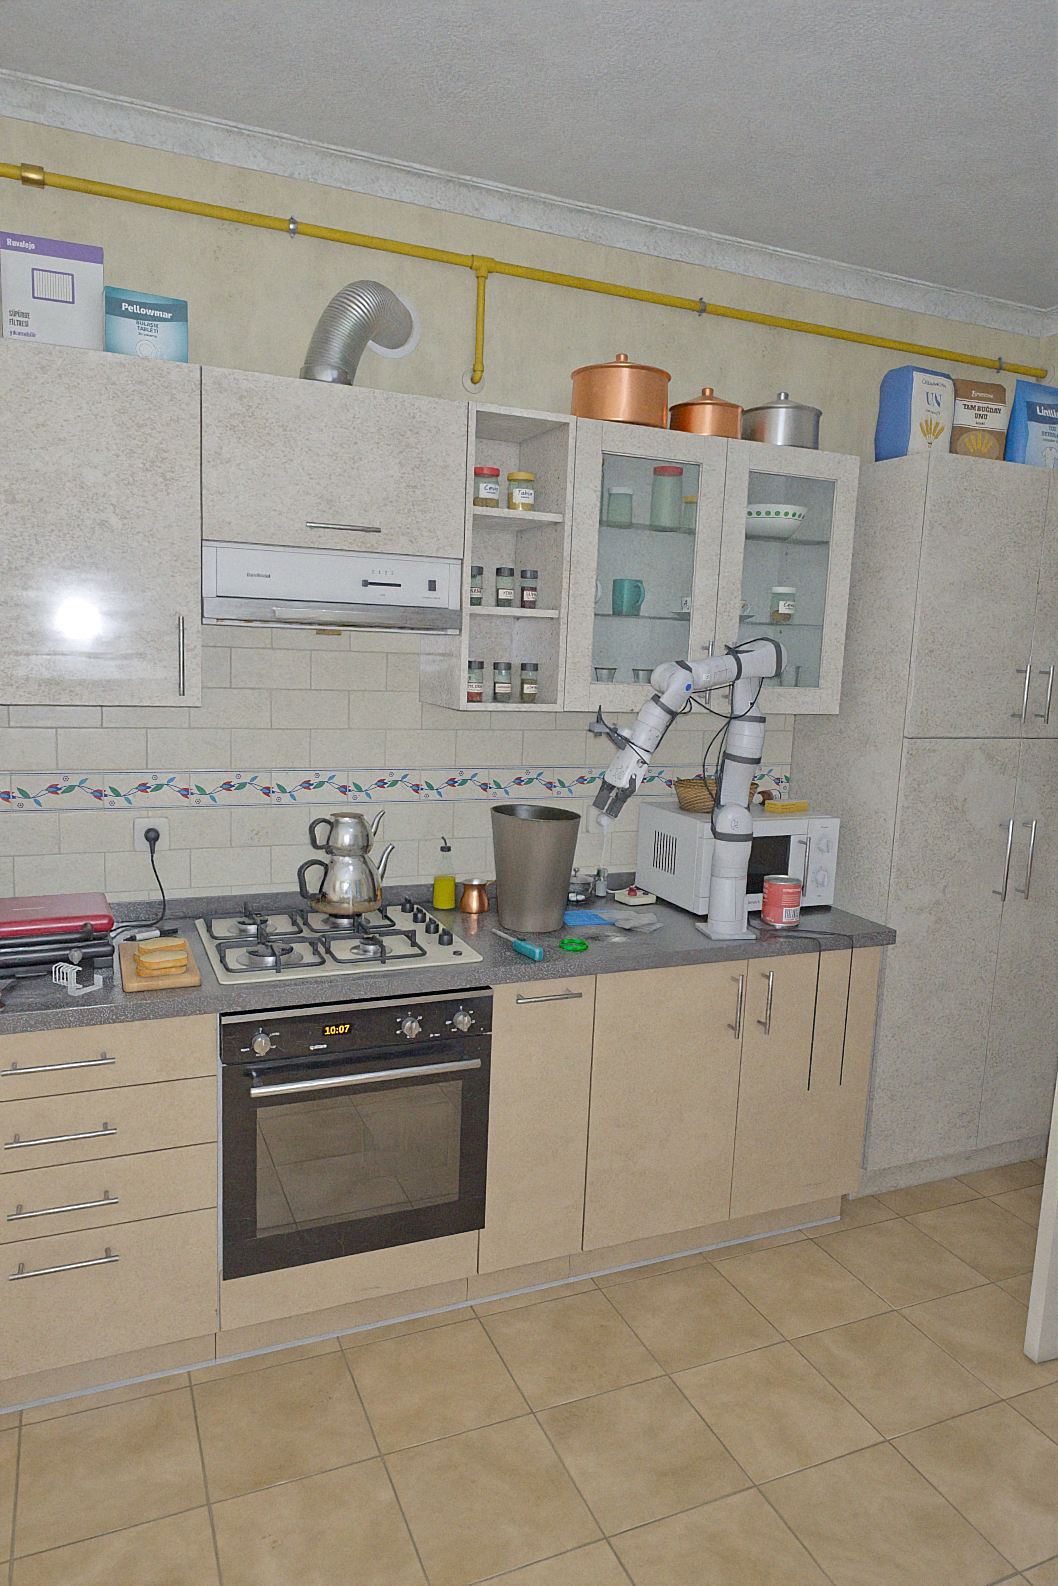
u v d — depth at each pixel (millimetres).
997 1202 3141
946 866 2989
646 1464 2078
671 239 2866
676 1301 2601
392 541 2379
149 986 2089
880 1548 1903
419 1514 1937
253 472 2237
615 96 2182
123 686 2198
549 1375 2320
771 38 1954
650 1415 2211
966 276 3121
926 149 2355
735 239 2900
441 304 2671
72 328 2214
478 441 2744
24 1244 2048
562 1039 2470
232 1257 2179
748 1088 2719
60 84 2213
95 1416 2146
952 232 2805
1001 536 2884
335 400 2282
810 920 2854
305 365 2388
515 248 2725
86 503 2118
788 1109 2784
